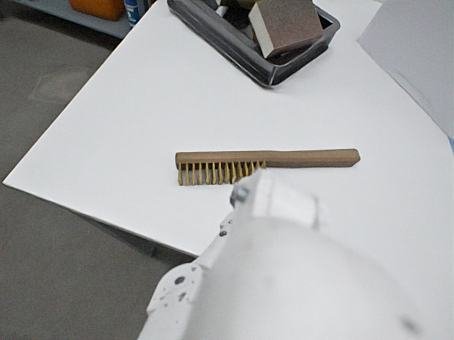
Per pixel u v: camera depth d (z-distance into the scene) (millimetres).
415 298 297
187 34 457
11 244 990
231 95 404
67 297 935
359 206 343
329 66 466
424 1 384
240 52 419
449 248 332
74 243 1020
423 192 367
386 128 414
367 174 368
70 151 326
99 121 352
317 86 439
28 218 1041
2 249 978
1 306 898
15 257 972
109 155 331
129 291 968
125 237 633
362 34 495
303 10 359
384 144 398
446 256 326
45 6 1326
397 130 415
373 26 468
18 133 1205
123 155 333
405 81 455
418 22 401
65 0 1367
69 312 915
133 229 293
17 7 1588
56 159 319
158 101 381
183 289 71
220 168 314
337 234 321
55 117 1269
